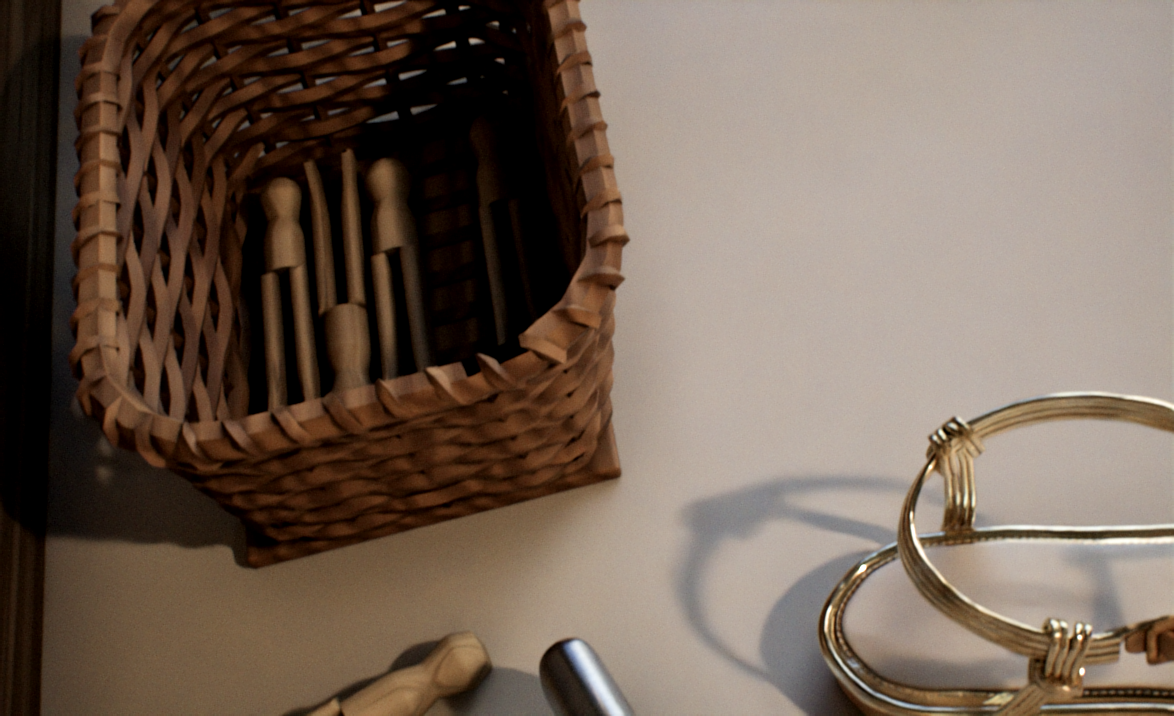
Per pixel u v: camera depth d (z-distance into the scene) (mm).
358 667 551
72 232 679
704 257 612
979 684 485
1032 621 492
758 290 600
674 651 532
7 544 568
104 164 571
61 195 692
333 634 559
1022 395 557
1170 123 604
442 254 628
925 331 577
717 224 619
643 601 544
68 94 723
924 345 574
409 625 555
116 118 588
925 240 597
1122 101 613
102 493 608
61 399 634
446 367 497
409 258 608
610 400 571
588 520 563
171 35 624
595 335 522
